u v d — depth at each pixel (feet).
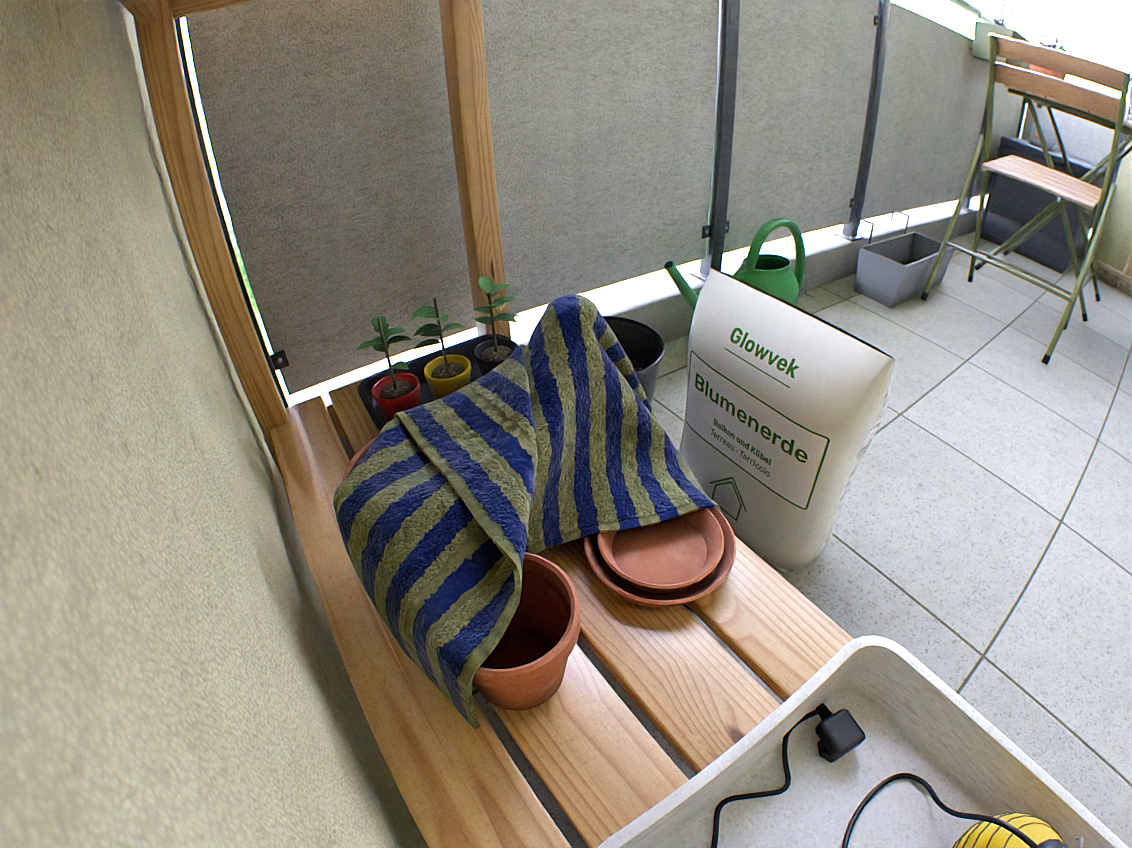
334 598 1.651
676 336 4.154
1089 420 3.254
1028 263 6.051
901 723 1.214
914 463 2.992
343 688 1.679
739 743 1.061
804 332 1.947
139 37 1.226
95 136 0.808
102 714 0.335
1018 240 5.703
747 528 2.472
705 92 3.205
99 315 0.695
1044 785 0.840
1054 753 1.534
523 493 1.407
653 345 3.218
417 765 1.235
